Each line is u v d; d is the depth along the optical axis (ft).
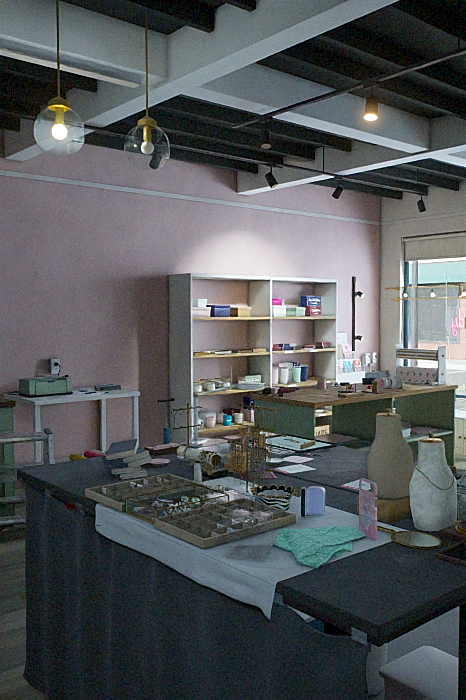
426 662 8.332
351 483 8.200
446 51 12.408
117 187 19.455
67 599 8.158
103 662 7.552
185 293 20.093
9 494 15.725
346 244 26.069
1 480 13.495
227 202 22.124
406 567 5.498
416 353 19.466
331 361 24.378
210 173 21.653
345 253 26.050
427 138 16.682
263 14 9.812
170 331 20.757
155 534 6.460
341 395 16.059
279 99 13.393
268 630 5.353
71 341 18.722
